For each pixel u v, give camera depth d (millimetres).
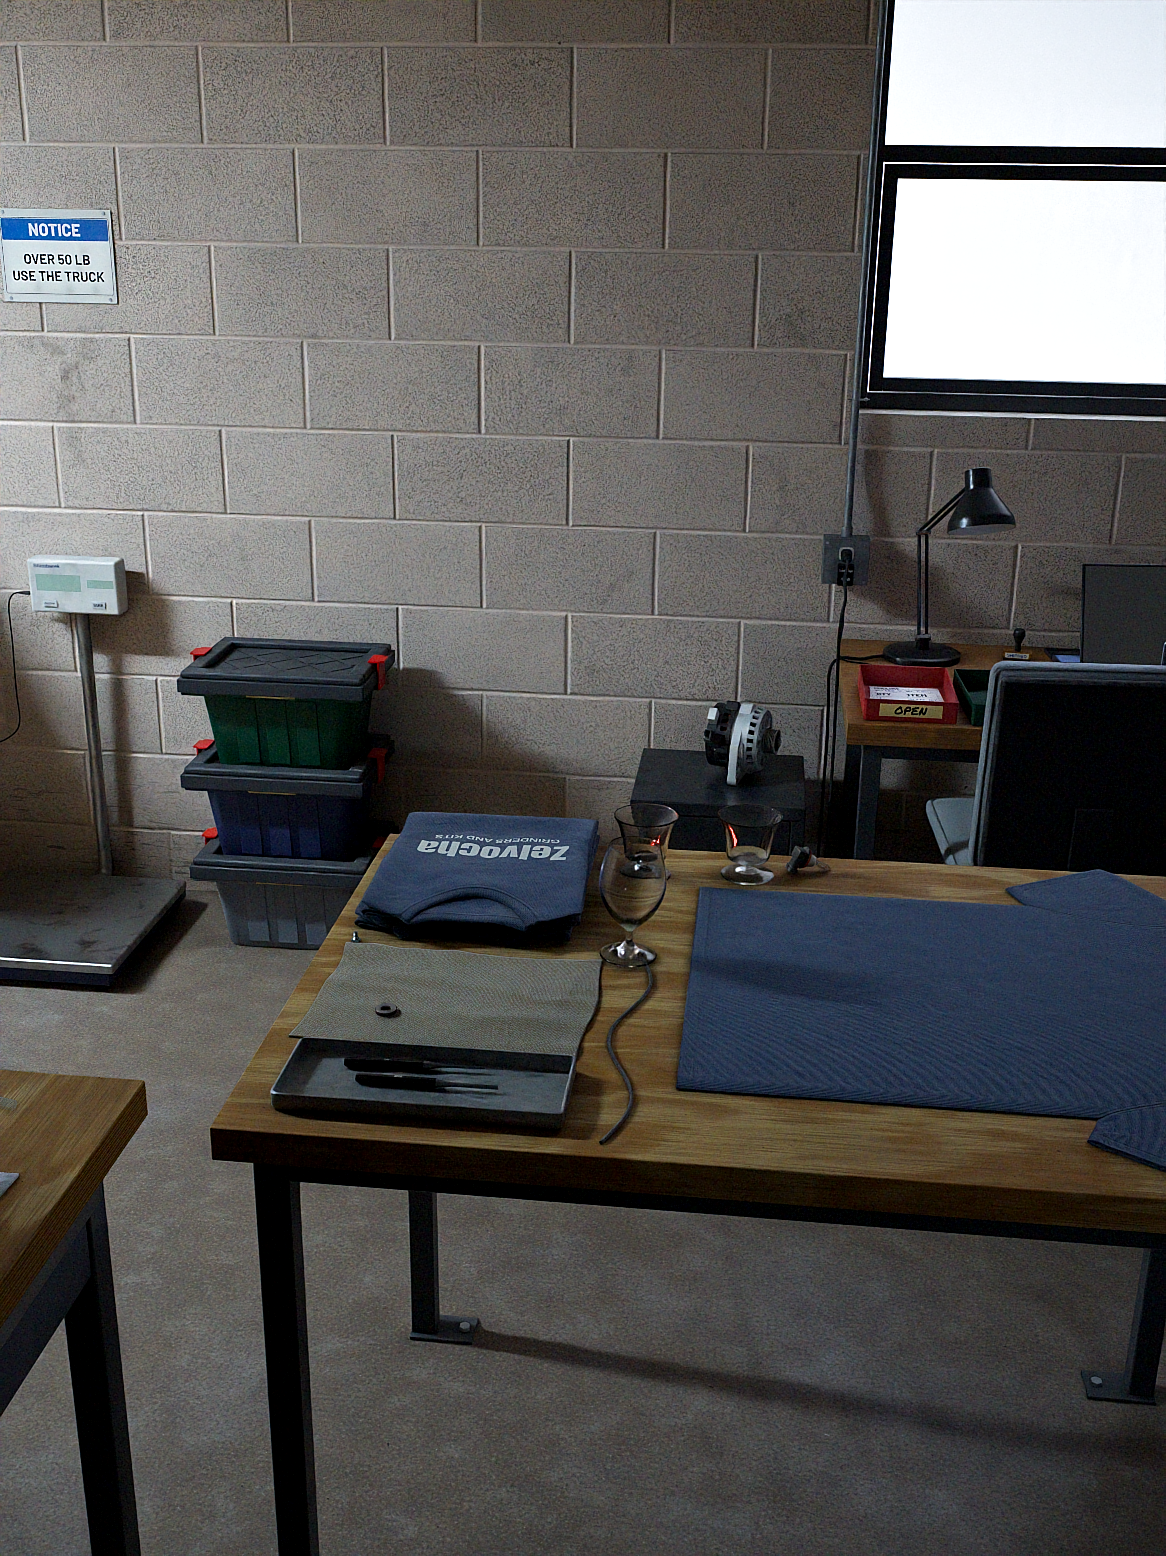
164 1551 2156
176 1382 2461
